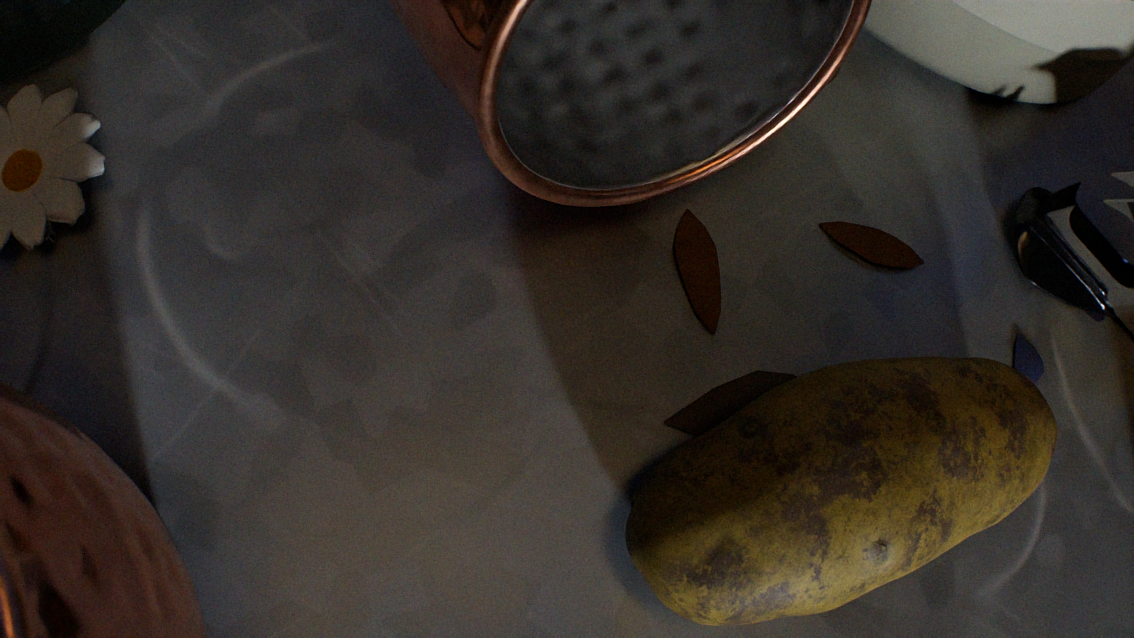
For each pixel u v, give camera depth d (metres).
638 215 0.197
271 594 0.158
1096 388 0.203
